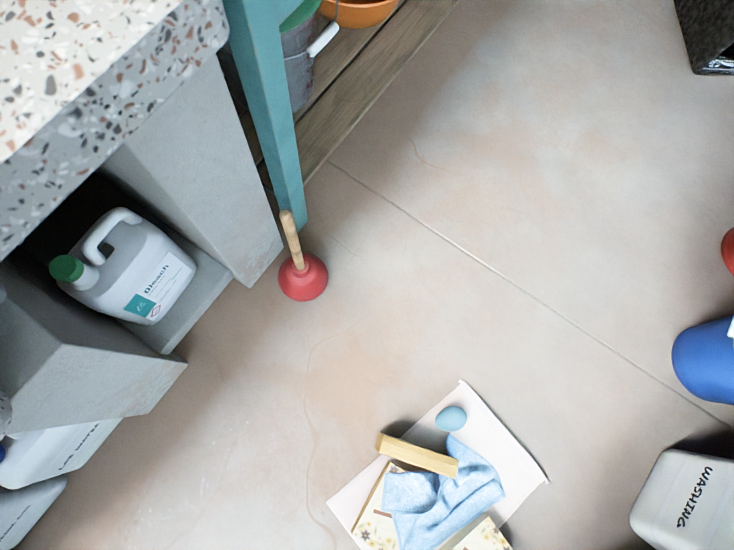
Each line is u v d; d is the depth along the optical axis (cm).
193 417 100.0
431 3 113.0
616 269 116.5
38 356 54.6
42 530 92.0
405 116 126.2
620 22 141.1
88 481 95.1
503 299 112.3
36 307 61.4
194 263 93.0
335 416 101.8
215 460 97.7
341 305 109.4
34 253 93.5
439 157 123.0
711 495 83.9
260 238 93.4
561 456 102.2
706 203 123.8
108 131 35.9
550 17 140.0
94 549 91.6
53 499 91.4
